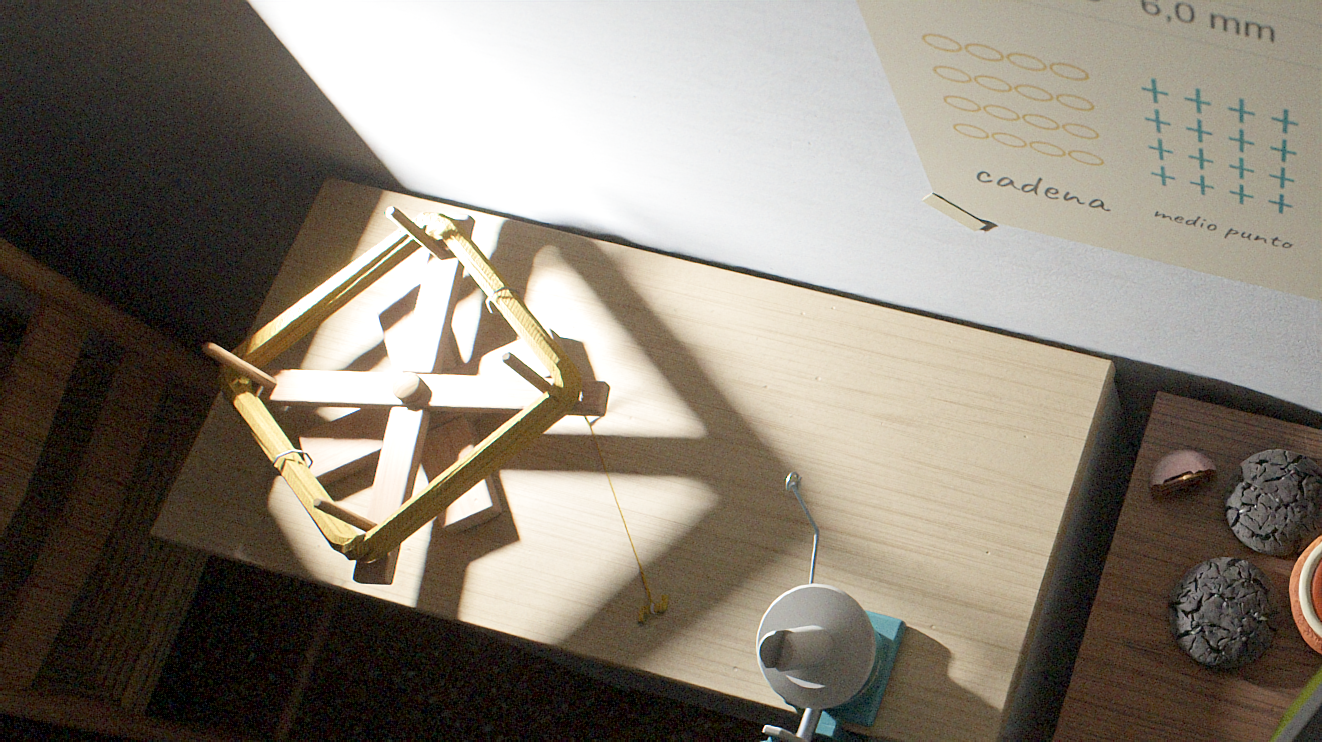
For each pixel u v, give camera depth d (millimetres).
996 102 806
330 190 1154
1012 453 1081
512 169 1084
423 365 1059
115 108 1177
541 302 1122
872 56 794
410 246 1069
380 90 1006
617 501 1073
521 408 1049
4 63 1143
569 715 1834
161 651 1410
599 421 1092
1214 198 847
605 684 1846
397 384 1042
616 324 1116
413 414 1048
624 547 1062
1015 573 1054
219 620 1875
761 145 936
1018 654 1036
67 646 1401
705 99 894
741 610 1047
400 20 895
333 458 1066
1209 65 718
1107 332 1091
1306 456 1121
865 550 1060
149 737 1414
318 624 1636
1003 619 1044
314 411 1097
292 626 1872
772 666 908
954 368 1102
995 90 794
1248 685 1068
